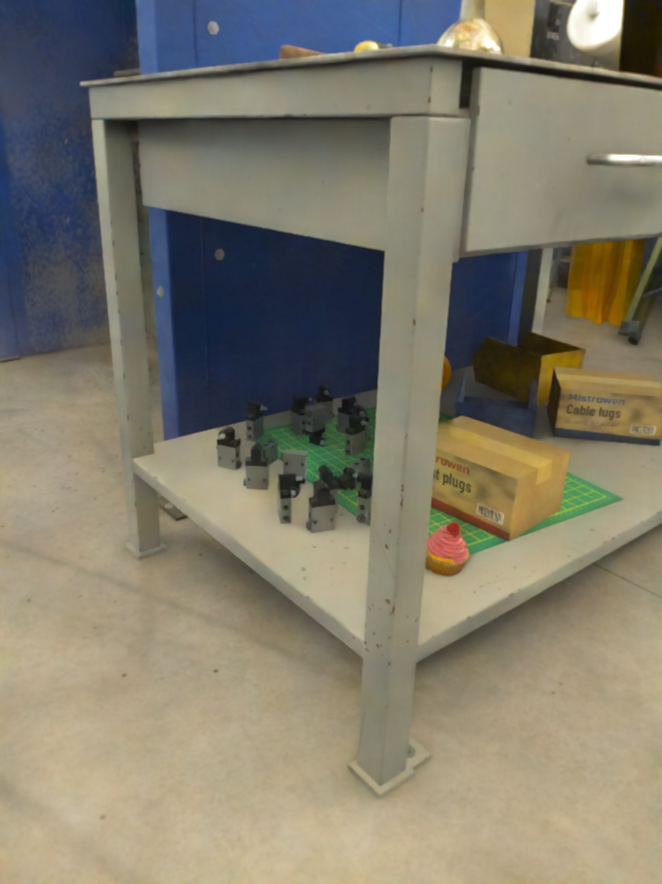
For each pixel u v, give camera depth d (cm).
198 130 101.9
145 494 144.3
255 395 168.5
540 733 106.6
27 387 243.4
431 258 69.8
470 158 68.9
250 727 106.5
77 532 156.7
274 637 125.8
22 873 83.8
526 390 174.4
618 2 123.7
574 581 144.0
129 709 109.1
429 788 97.0
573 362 174.3
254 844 88.6
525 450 119.8
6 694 111.0
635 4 105.0
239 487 129.8
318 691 113.8
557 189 77.8
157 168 113.9
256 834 89.9
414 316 71.2
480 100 66.6
